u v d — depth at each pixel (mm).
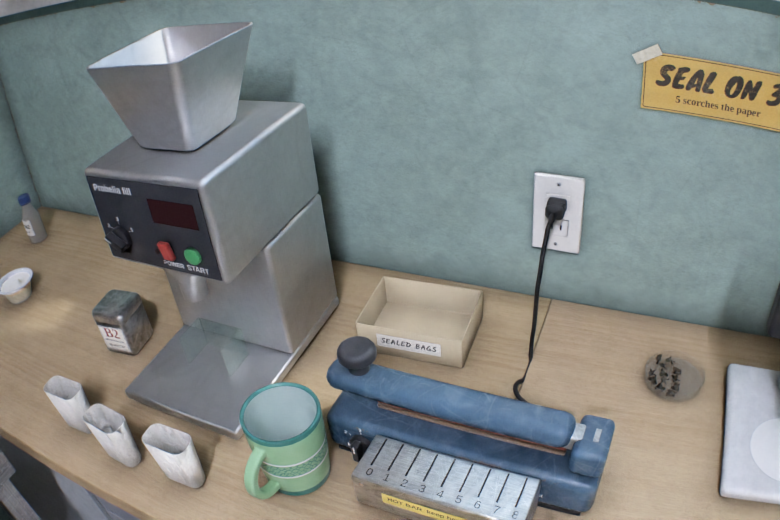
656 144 755
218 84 677
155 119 663
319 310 918
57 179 1299
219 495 704
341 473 724
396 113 883
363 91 882
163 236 700
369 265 1069
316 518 673
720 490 621
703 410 739
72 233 1251
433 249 997
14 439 790
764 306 812
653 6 657
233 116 737
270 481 682
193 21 918
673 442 706
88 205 1301
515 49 761
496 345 883
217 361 867
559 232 877
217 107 695
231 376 841
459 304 933
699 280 837
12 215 1305
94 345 944
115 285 1077
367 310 905
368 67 857
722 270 812
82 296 1058
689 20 647
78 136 1185
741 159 714
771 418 680
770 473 614
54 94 1144
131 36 981
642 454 700
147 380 842
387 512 674
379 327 860
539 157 836
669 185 779
